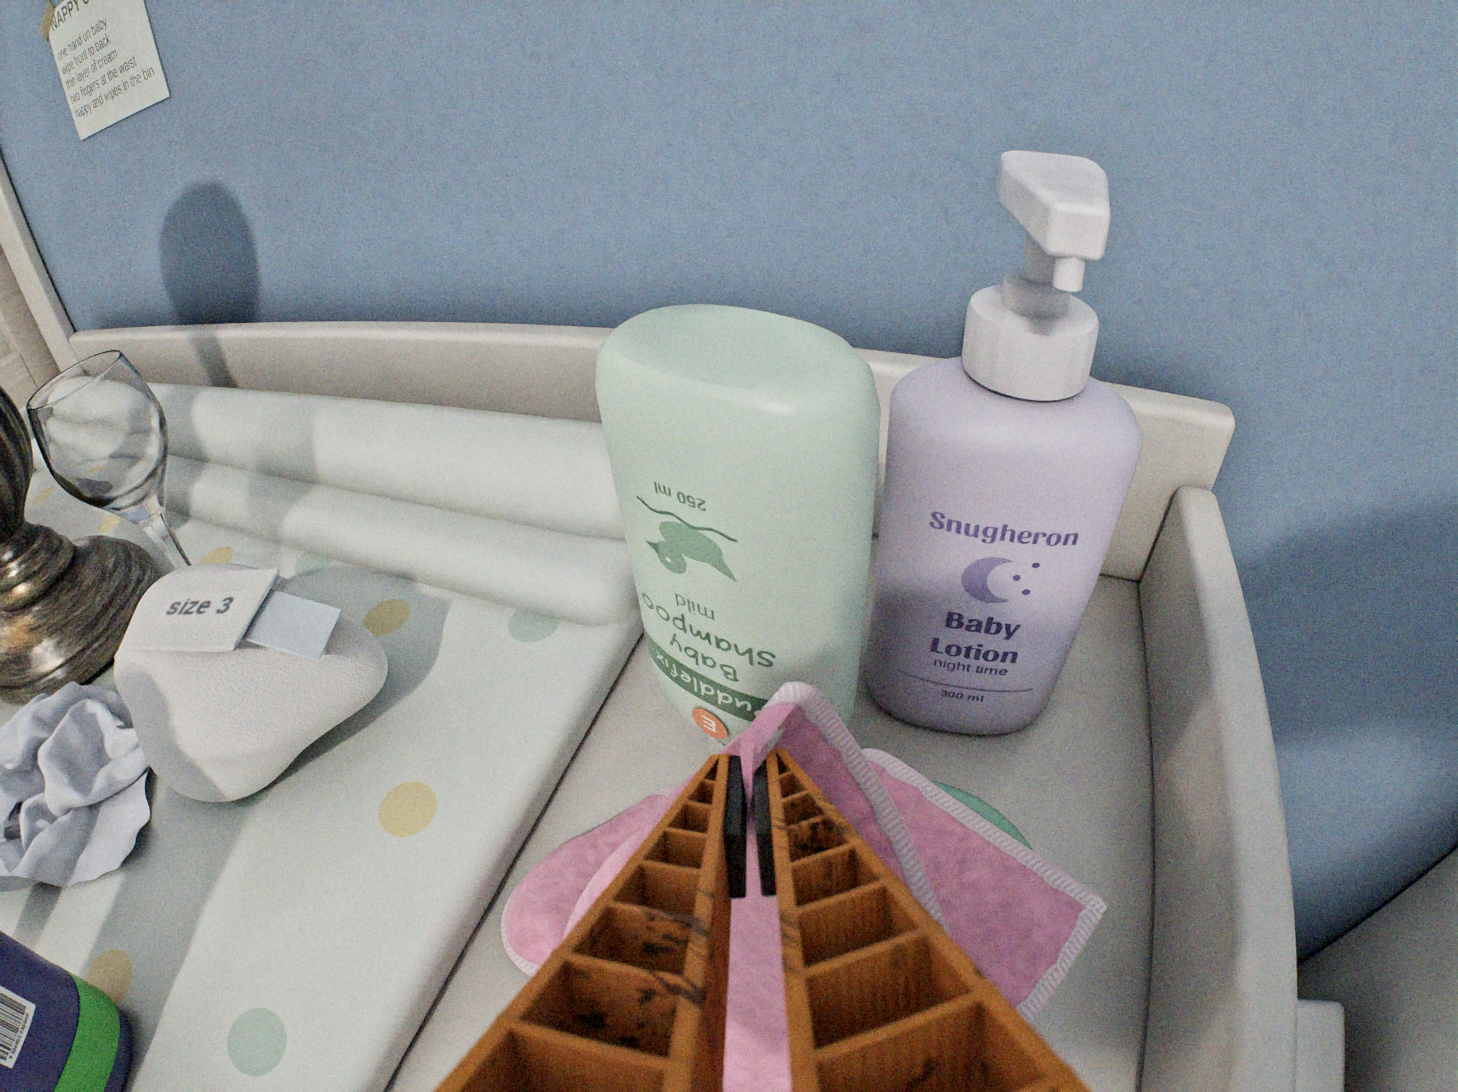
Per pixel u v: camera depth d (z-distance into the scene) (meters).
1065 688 0.254
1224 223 0.211
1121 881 0.194
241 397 0.375
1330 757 0.340
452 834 0.211
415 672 0.264
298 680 0.207
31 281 0.506
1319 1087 0.322
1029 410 0.163
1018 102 0.217
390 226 0.352
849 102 0.240
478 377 0.354
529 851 0.227
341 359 0.384
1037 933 0.138
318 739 0.242
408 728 0.244
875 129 0.243
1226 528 0.287
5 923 0.177
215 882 0.197
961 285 0.271
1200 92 0.187
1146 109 0.199
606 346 0.155
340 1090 0.149
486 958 0.199
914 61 0.221
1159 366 0.257
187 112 0.342
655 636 0.203
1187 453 0.242
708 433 0.139
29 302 0.532
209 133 0.348
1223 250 0.217
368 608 0.294
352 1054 0.157
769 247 0.291
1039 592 0.191
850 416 0.134
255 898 0.193
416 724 0.245
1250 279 0.219
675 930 0.058
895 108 0.235
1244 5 0.161
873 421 0.140
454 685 0.258
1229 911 0.134
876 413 0.141
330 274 0.390
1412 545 0.245
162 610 0.205
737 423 0.134
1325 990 0.433
